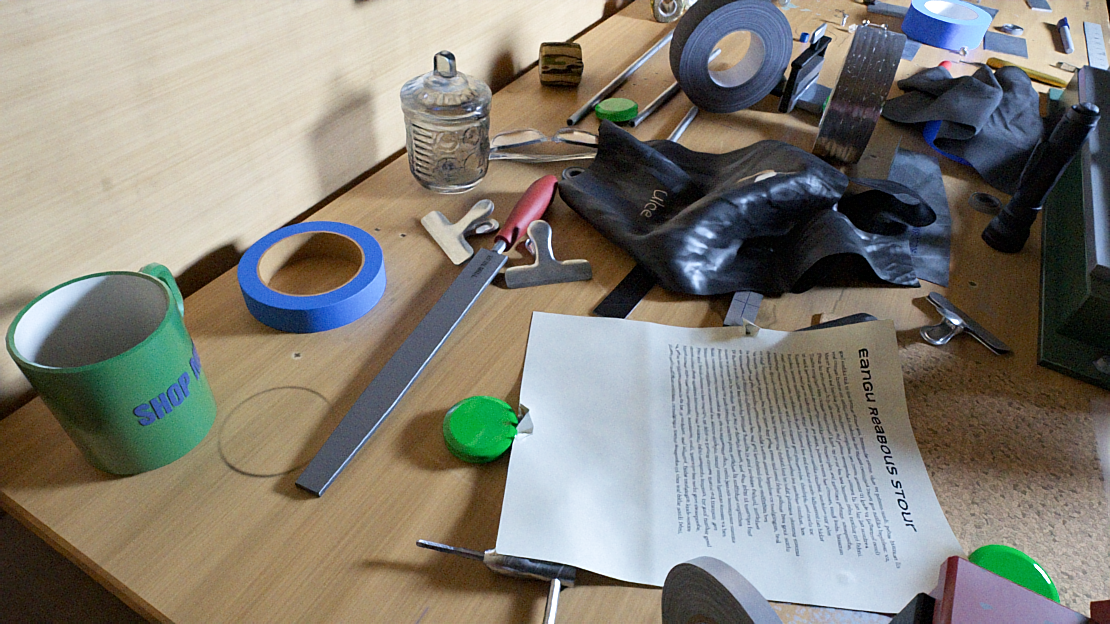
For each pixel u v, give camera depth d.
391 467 0.434
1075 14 1.194
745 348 0.529
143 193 0.488
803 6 1.131
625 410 0.480
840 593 0.392
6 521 0.492
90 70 0.425
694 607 0.301
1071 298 0.559
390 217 0.628
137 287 0.411
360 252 0.556
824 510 0.428
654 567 0.395
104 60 0.430
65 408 0.370
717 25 0.750
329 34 0.584
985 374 0.527
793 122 0.822
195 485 0.416
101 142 0.448
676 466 0.449
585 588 0.385
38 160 0.418
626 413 0.478
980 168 0.742
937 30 1.021
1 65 0.382
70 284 0.397
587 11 1.003
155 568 0.377
